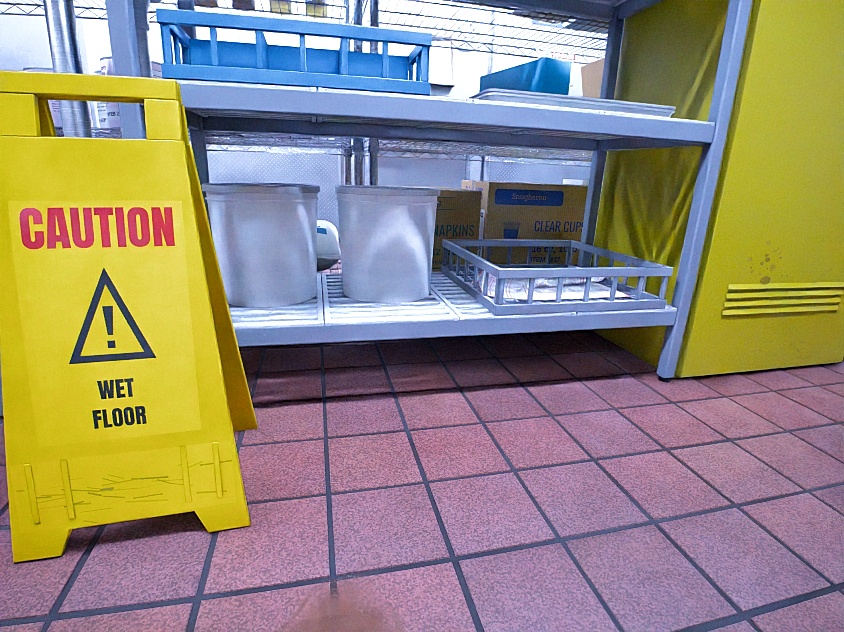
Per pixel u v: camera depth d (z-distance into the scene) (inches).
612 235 53.59
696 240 39.33
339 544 23.35
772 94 36.56
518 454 31.67
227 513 23.71
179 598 19.93
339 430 33.86
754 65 35.35
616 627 19.28
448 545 23.69
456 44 123.99
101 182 20.47
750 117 36.75
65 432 21.00
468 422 35.68
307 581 21.21
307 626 18.88
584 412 37.96
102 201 20.54
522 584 21.34
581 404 39.07
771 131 37.66
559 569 22.23
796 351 46.90
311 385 40.84
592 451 32.26
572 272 37.61
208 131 45.04
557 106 35.56
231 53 32.02
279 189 34.27
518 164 137.05
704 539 24.29
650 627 19.26
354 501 26.53
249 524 24.16
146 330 21.66
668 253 44.95
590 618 19.66
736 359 45.08
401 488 27.80
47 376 20.55
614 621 19.65
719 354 44.28
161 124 20.97
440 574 21.77
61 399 20.82
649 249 47.58
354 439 32.79
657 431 35.12
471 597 20.70
